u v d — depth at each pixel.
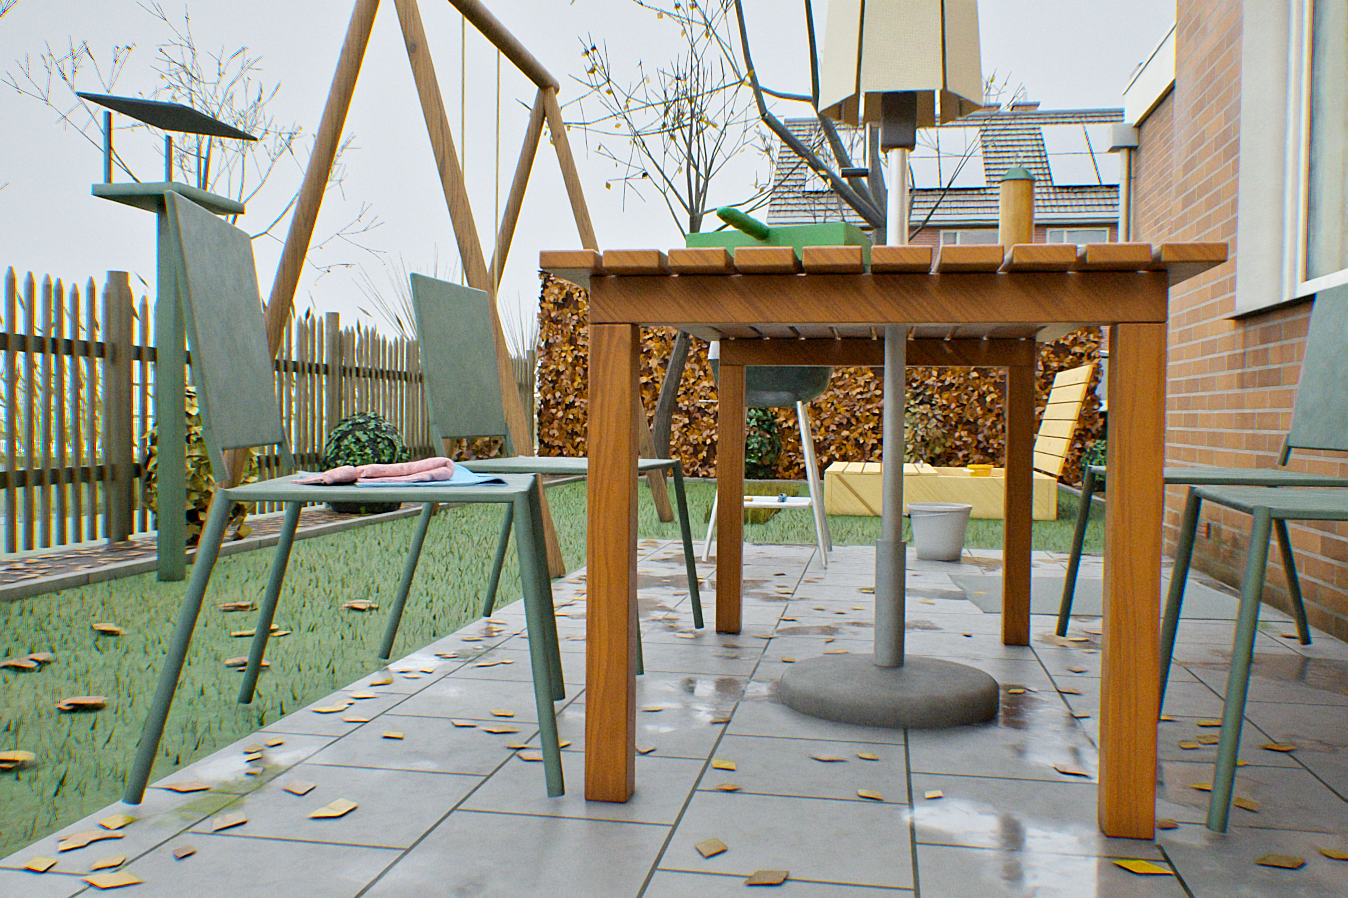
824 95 2.193
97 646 2.593
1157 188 8.264
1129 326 1.489
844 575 3.977
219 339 1.735
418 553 2.495
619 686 1.615
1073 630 2.991
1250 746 1.942
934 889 1.337
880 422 9.652
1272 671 2.528
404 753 1.844
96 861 1.390
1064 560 4.447
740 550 2.894
